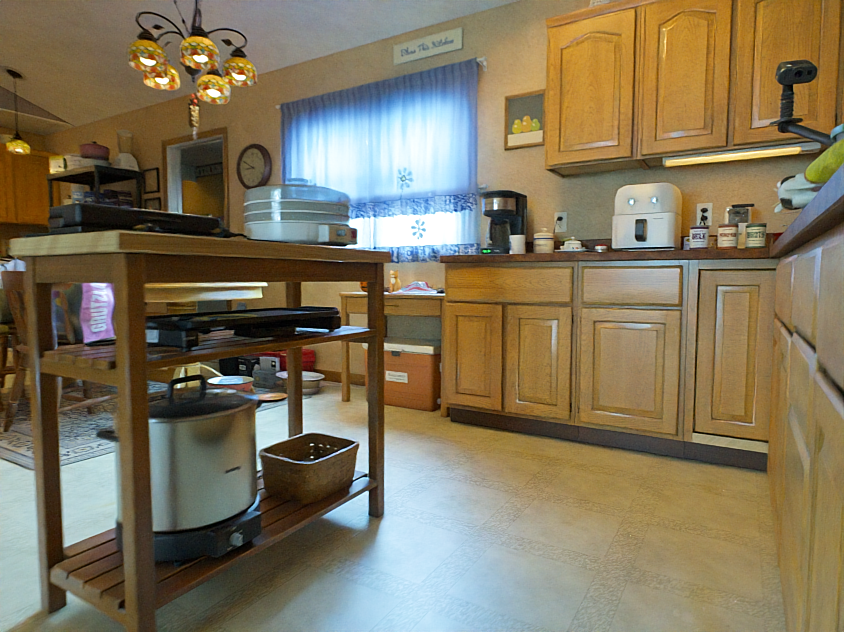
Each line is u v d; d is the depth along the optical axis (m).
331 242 1.559
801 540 0.833
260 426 2.852
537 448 2.489
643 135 2.543
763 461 2.195
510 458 2.351
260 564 1.481
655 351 2.297
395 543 1.599
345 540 1.617
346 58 3.841
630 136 2.573
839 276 0.593
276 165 4.265
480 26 3.291
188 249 1.110
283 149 4.081
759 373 2.123
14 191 5.679
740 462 2.239
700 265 2.209
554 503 1.883
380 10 3.420
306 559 1.507
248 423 1.344
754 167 2.592
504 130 3.224
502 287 2.648
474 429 2.800
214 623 1.228
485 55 3.285
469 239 3.341
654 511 1.819
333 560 1.502
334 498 1.610
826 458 0.659
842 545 0.535
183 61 2.524
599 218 2.986
